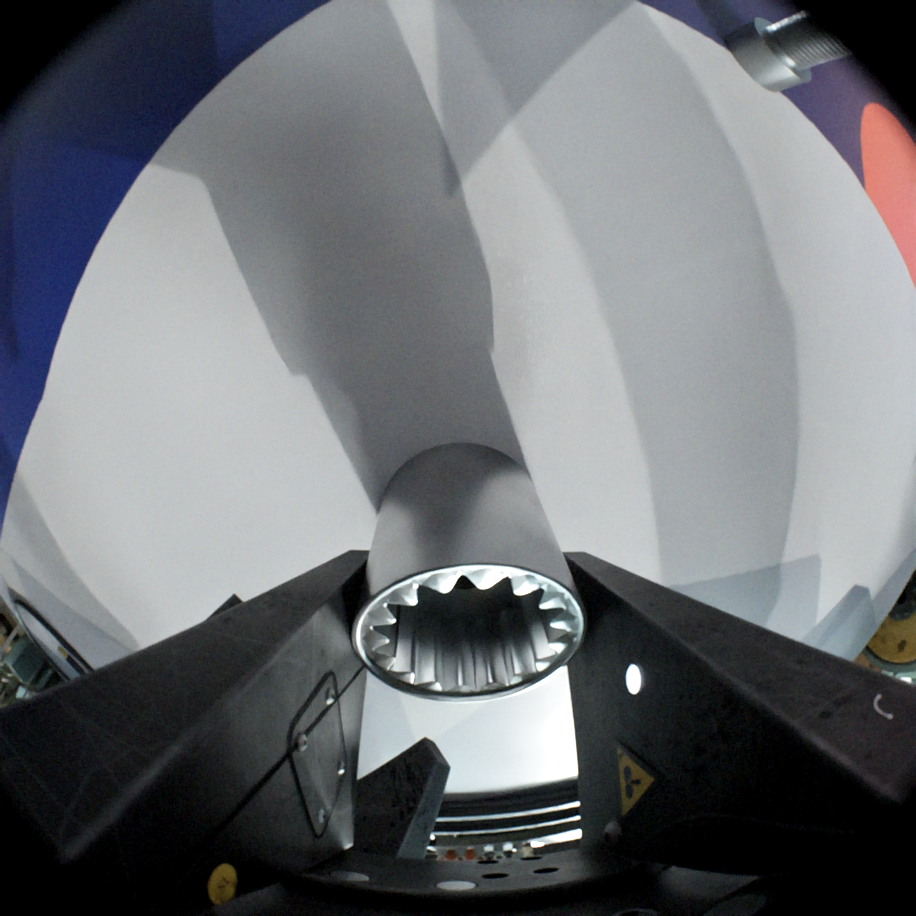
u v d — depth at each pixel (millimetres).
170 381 89
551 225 78
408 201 75
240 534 112
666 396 97
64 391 86
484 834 3066
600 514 113
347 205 74
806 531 126
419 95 61
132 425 94
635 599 52
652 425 100
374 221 76
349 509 109
